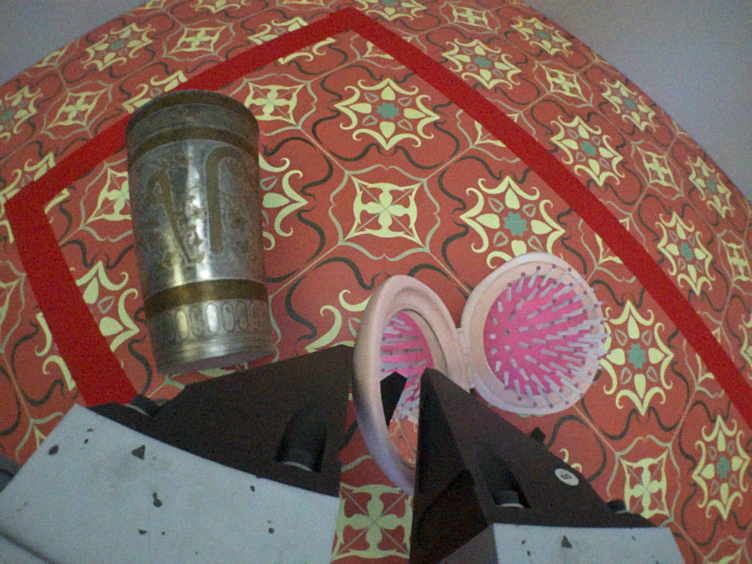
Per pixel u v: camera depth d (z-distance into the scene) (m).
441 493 0.067
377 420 0.083
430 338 0.132
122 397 0.169
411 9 0.325
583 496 0.057
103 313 0.184
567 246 0.235
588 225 0.244
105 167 0.219
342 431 0.063
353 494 0.167
